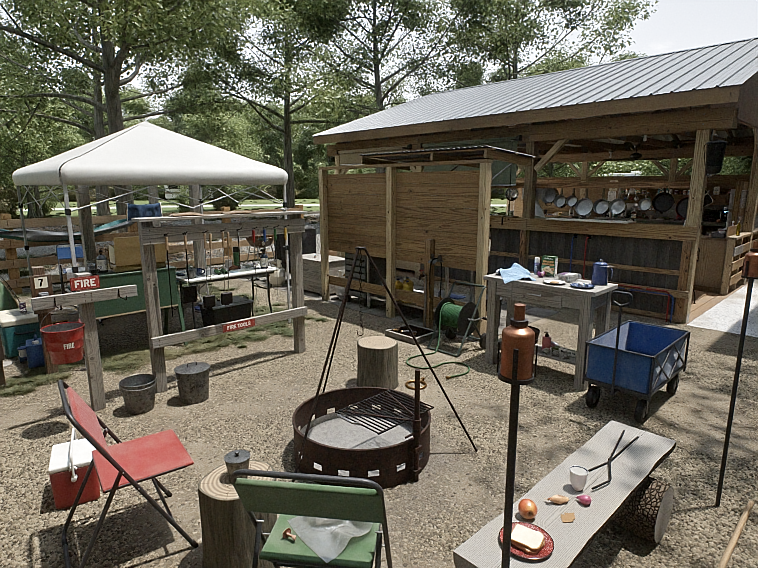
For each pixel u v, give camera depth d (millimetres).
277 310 7110
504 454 3323
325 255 7639
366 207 6915
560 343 5653
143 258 4102
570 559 1796
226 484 2288
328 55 18153
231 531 2204
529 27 17290
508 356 1185
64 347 3489
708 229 12195
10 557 2416
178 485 2994
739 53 7299
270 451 3378
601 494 2173
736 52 7452
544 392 4320
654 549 2456
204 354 5325
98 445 2132
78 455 2842
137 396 3874
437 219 6043
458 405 4066
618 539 2526
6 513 2745
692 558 2399
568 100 7087
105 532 2588
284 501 1728
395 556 2410
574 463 2415
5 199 26129
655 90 6109
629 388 3724
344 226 7314
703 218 11868
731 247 7933
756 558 2395
